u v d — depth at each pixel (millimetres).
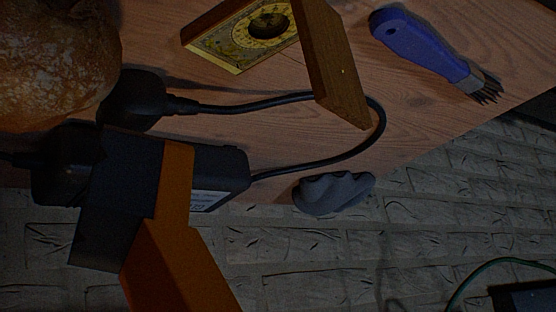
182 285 67
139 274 76
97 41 258
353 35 360
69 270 510
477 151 1211
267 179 591
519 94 511
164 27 313
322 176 604
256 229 680
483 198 1129
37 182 405
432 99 482
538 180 1367
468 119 544
